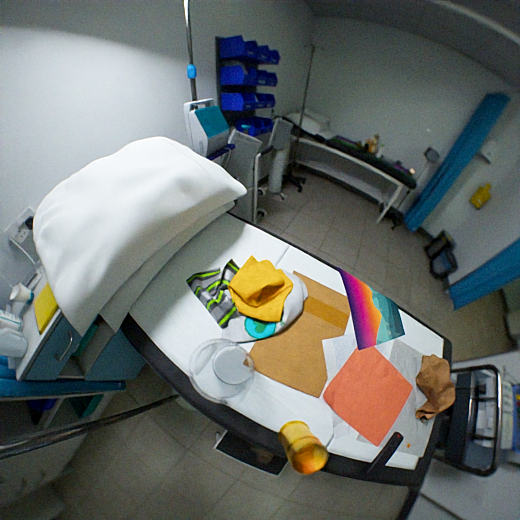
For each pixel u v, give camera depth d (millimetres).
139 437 566
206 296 398
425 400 261
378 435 231
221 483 475
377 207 2083
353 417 271
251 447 531
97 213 224
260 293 429
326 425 266
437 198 1201
